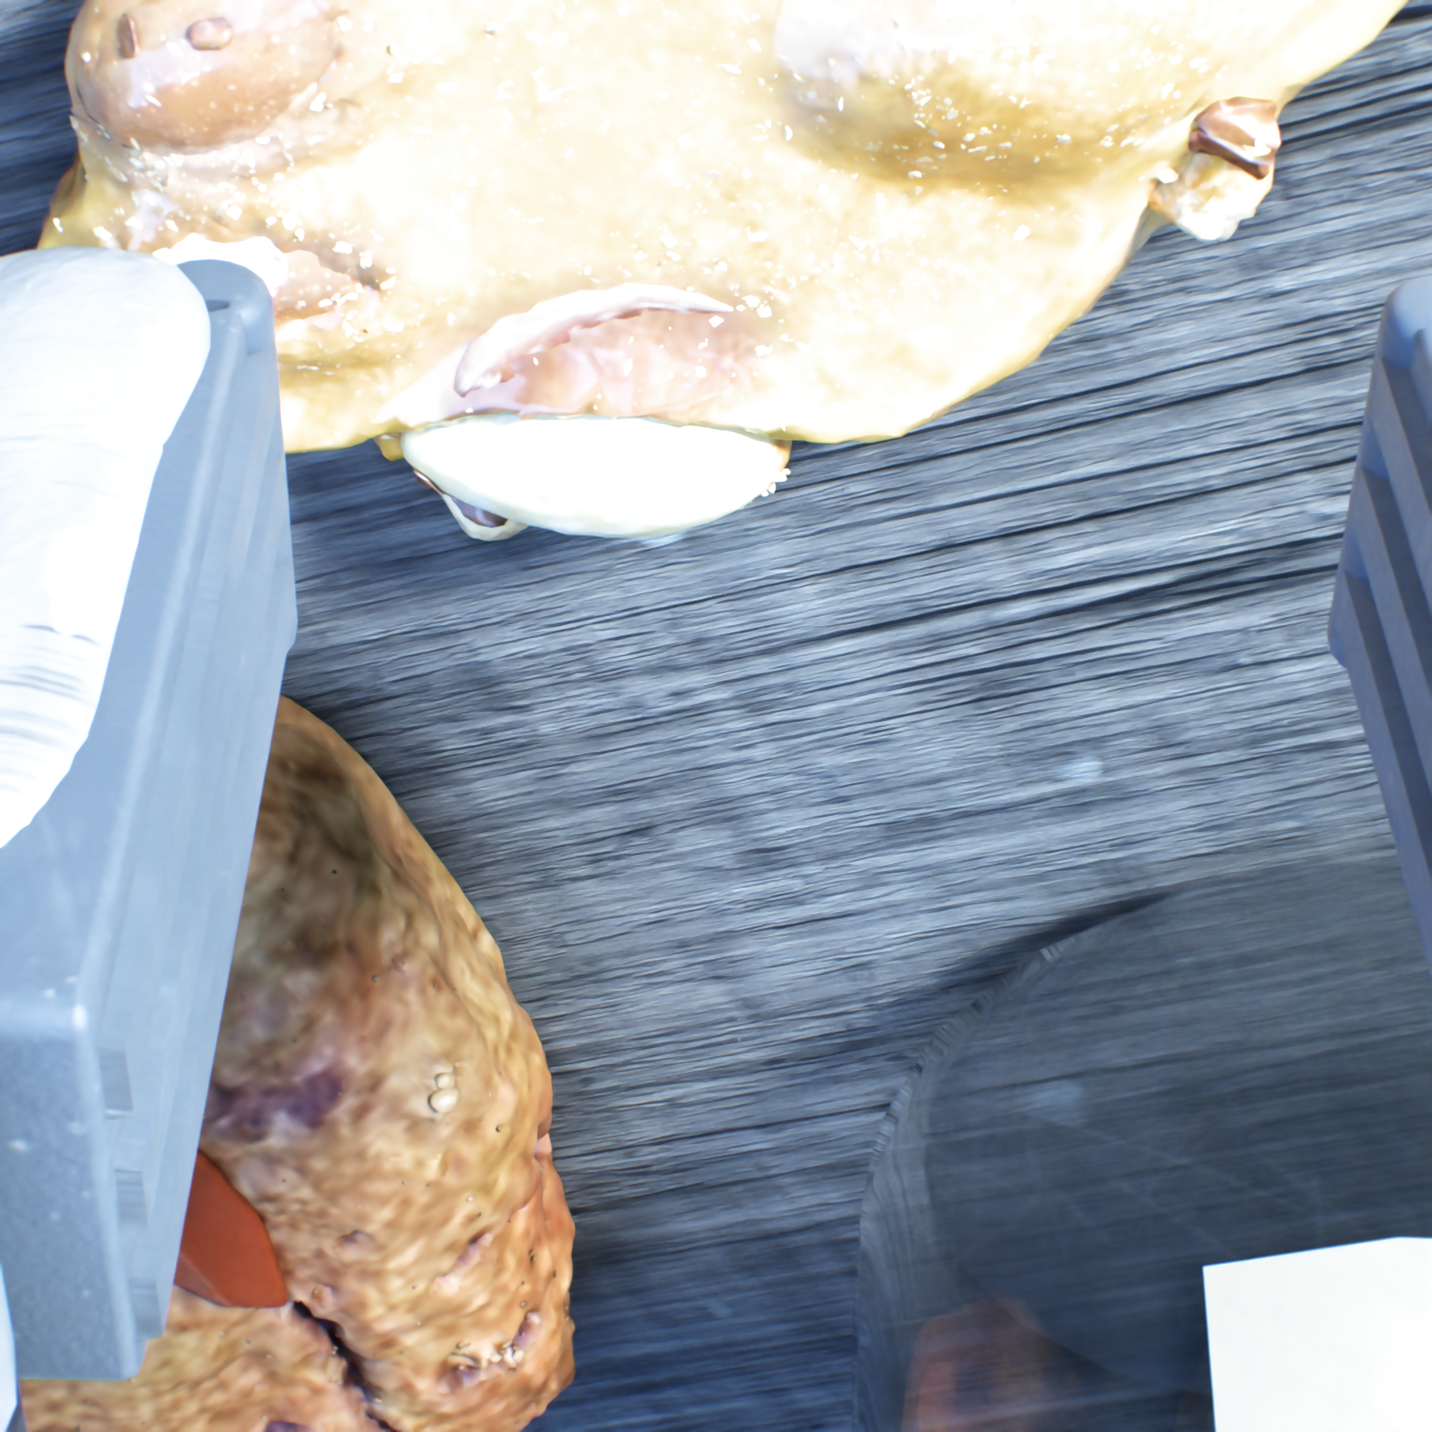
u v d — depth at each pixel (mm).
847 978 200
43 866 90
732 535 176
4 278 111
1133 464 172
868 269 156
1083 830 190
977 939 197
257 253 154
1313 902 194
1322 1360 163
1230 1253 216
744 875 194
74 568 99
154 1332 95
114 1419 192
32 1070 87
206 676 100
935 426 171
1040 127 147
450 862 194
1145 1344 223
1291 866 192
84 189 155
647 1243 217
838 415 161
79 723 95
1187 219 154
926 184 152
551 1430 232
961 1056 204
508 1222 194
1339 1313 165
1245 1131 208
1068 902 194
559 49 149
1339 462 172
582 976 200
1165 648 181
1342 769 186
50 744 93
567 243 156
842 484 174
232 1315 189
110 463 103
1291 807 189
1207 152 151
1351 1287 165
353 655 183
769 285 157
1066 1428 230
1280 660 181
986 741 186
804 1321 223
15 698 94
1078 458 172
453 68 149
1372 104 157
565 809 190
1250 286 164
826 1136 210
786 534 176
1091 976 199
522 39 148
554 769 188
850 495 174
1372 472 116
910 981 200
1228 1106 206
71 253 112
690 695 184
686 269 157
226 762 105
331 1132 181
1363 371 168
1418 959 193
